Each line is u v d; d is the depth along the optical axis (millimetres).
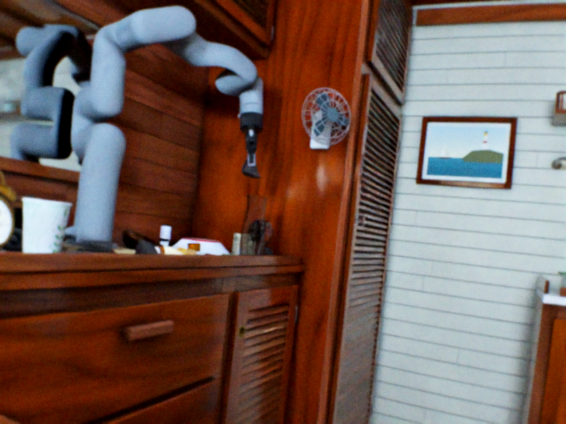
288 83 1784
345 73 1696
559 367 1501
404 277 2195
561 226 1953
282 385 1619
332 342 1659
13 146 1199
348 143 1675
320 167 1710
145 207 1670
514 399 1977
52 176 1301
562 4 1976
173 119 1762
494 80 2097
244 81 1497
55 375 788
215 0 1461
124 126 1551
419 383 2137
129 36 1247
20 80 1197
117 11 1478
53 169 1302
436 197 2163
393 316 2203
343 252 1682
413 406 2140
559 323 1511
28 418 743
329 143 1692
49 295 791
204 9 1454
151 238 1712
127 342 937
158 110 1687
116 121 1519
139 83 1593
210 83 1924
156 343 1015
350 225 1697
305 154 1737
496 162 2062
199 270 1127
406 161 2227
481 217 2081
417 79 2233
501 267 2035
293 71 1779
